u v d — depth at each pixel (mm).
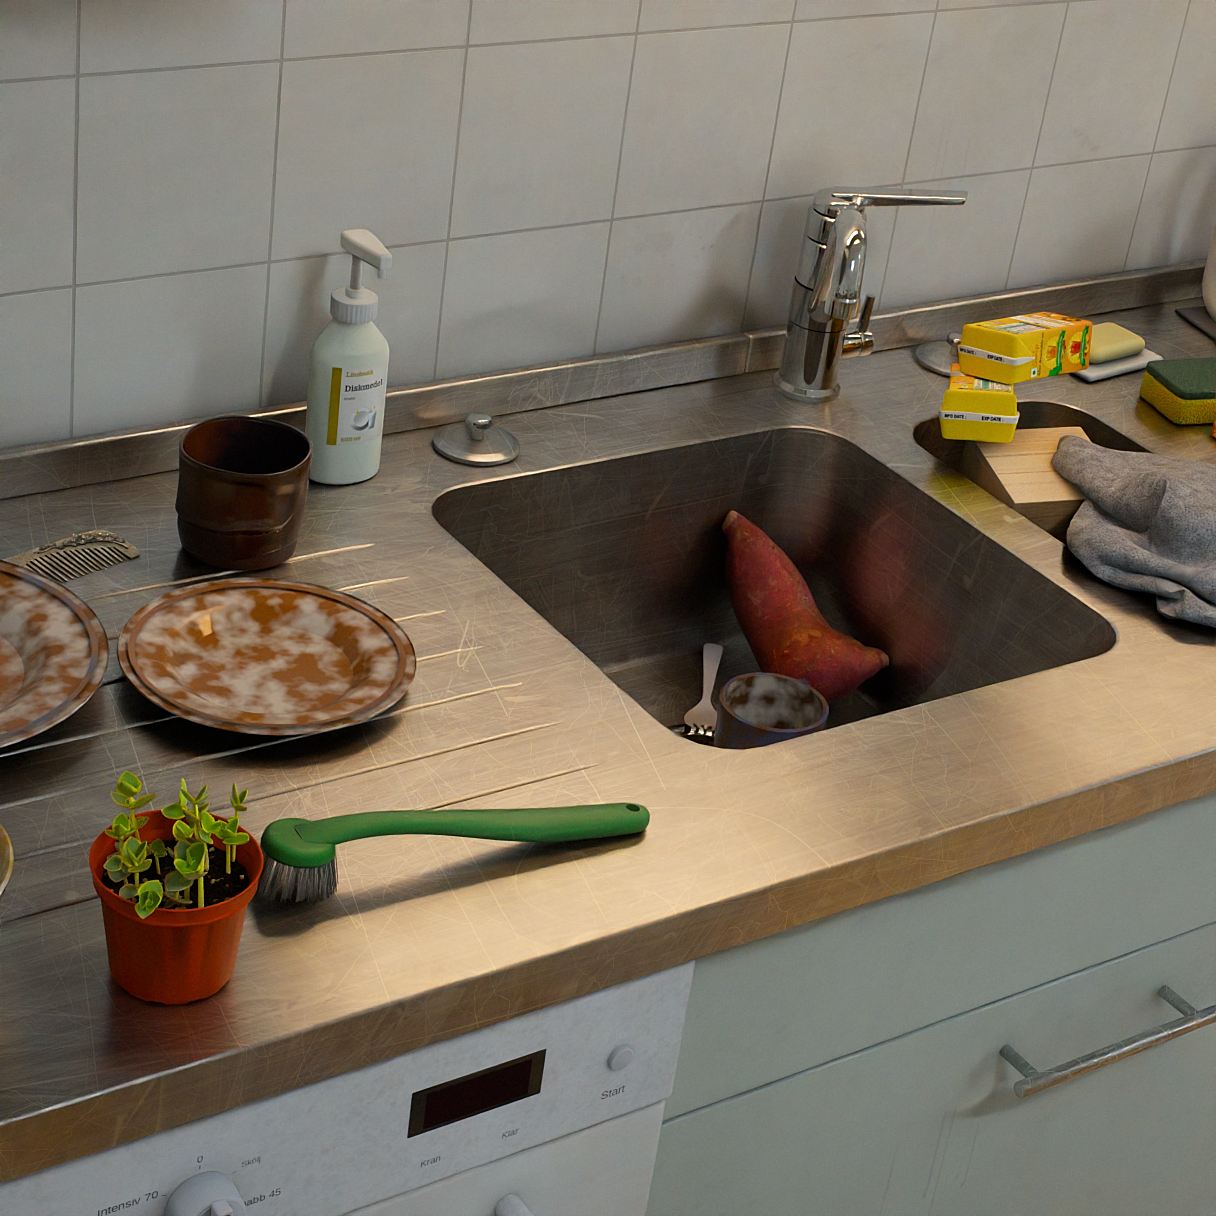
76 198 1676
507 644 1659
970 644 1922
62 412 1752
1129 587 1830
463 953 1367
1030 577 1858
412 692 1593
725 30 1918
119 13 1628
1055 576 1844
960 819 1545
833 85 2007
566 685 1624
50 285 1697
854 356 2082
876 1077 1693
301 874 1372
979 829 1550
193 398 1808
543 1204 1513
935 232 2156
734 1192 1664
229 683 1565
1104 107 2199
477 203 1866
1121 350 2193
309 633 1629
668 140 1939
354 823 1393
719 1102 1607
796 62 1973
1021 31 2096
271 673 1582
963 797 1567
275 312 1811
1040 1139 1861
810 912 1493
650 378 2033
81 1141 1243
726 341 2061
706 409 2021
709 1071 1581
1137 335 2217
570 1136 1497
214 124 1707
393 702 1545
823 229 1989
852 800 1548
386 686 1565
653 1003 1470
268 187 1756
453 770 1521
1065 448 1974
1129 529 1914
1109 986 1808
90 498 1762
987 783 1585
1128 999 1832
